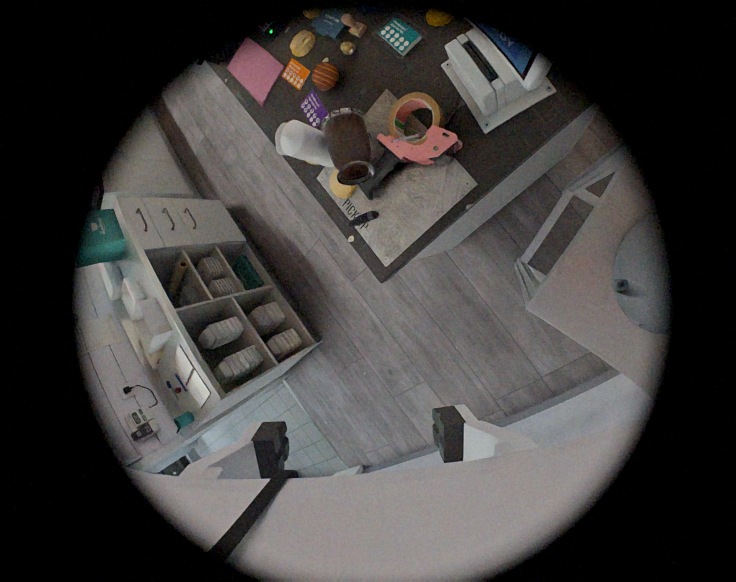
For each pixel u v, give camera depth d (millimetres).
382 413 1917
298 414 2375
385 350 1771
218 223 1856
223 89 1882
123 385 1333
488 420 1554
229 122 1928
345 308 1839
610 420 925
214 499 55
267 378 1695
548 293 505
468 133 472
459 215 522
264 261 2074
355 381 1960
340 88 559
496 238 1304
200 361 1222
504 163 458
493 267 1344
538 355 1340
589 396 1145
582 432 993
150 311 1220
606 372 1188
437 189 523
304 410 2317
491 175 474
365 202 601
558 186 1120
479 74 366
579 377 1264
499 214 1270
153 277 1273
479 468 63
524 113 420
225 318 1704
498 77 358
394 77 502
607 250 438
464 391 1582
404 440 1887
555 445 68
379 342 1778
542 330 1303
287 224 1894
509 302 1348
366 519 51
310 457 2470
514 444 81
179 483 60
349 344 1900
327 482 63
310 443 2408
